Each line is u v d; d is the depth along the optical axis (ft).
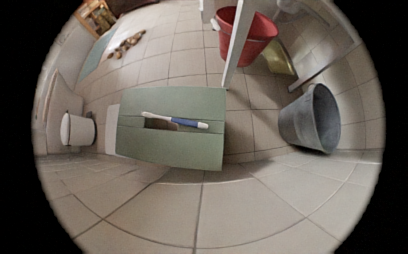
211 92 0.913
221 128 0.883
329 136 0.934
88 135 1.320
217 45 1.768
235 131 1.605
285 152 1.572
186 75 1.694
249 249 0.189
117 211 0.342
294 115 1.133
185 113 0.894
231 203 0.546
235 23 0.555
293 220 0.255
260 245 0.194
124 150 0.859
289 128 1.271
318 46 0.848
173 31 1.828
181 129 0.882
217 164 0.855
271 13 1.258
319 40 0.746
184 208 0.515
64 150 0.835
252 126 1.615
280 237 0.195
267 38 0.860
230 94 1.661
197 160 0.858
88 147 1.551
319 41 0.760
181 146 0.868
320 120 1.172
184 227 0.349
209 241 0.261
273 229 0.256
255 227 0.304
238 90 1.669
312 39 0.898
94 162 1.254
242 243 0.234
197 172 1.251
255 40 0.911
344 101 0.683
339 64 0.565
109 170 1.037
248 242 0.232
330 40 0.498
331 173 0.439
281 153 1.571
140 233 0.248
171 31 1.829
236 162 1.560
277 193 0.538
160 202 0.558
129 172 1.123
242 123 1.617
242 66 1.669
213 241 0.260
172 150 0.864
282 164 1.099
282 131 1.486
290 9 0.507
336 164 0.508
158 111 0.896
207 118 0.891
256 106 1.644
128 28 1.932
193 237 0.285
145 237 0.234
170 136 0.876
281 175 0.801
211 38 1.791
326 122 1.044
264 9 1.202
